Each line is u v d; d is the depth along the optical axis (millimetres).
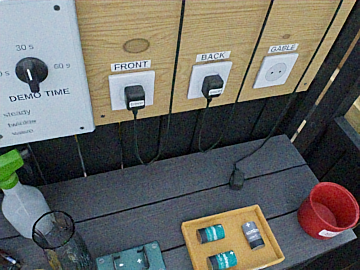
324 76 779
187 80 587
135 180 764
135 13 443
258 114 862
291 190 797
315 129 1026
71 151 719
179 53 528
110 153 776
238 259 657
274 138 915
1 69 376
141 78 532
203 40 524
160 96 597
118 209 708
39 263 607
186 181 779
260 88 685
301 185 811
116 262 616
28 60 372
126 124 707
